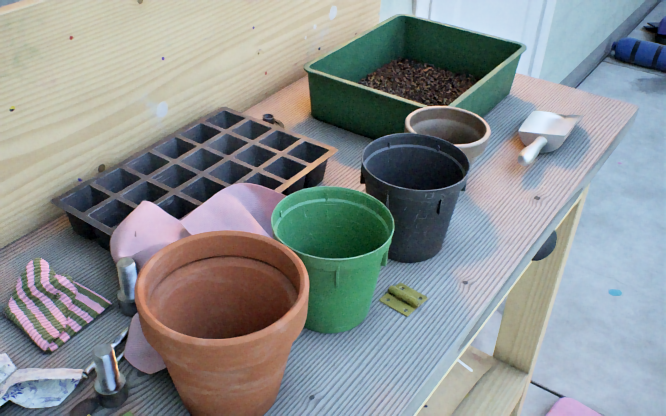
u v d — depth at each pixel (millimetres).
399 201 801
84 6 852
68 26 843
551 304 1453
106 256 873
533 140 1078
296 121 1160
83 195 911
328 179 1018
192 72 1050
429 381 725
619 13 3496
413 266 861
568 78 3113
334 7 1297
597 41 3311
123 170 945
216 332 723
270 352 588
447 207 818
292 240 794
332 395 699
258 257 687
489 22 2100
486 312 824
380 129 1087
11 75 805
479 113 1143
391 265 863
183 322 692
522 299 1476
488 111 1179
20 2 795
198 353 570
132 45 936
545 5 2439
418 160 897
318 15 1264
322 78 1105
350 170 1038
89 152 943
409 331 772
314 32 1273
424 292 823
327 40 1318
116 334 765
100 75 910
